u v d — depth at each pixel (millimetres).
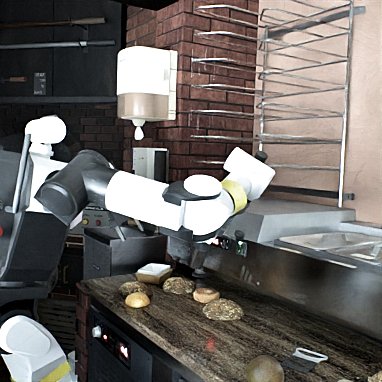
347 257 1168
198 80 1942
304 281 1250
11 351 1086
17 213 1043
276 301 1398
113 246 1874
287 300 1323
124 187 956
